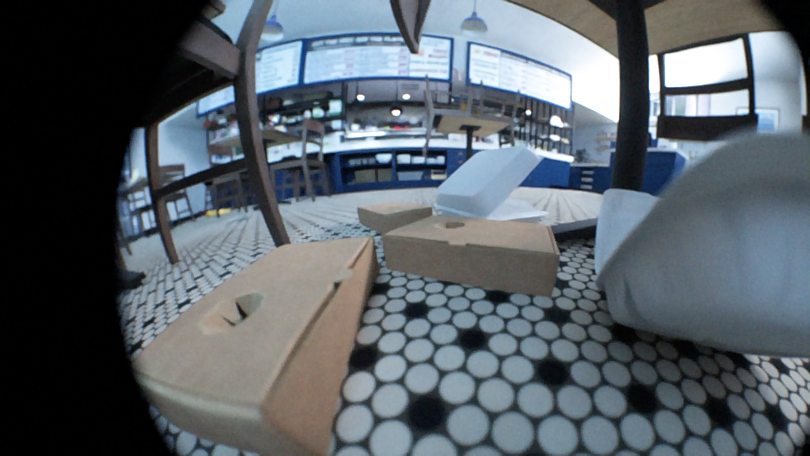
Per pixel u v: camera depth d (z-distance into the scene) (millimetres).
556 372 107
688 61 1621
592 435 67
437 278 216
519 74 3003
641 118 290
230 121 1647
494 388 98
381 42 2013
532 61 2951
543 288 187
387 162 3161
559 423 76
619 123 332
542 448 64
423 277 221
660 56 395
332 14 1267
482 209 325
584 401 86
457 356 120
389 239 214
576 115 4582
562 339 135
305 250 158
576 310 168
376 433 65
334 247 169
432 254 203
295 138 1325
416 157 3299
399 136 3274
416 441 66
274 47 1247
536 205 944
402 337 131
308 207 969
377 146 2911
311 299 88
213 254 229
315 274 115
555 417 79
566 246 346
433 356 118
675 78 2245
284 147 2439
